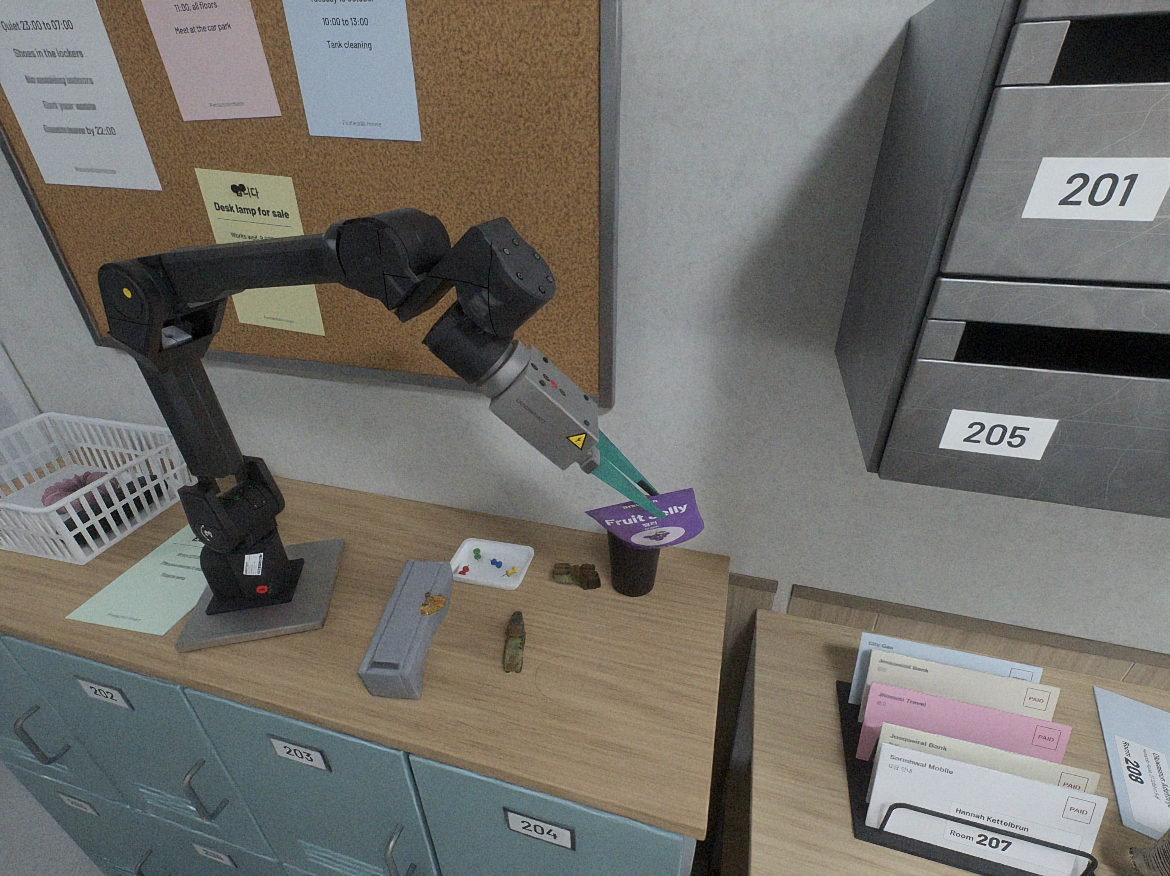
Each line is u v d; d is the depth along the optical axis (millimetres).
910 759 559
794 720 694
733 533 798
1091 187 298
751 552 805
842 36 504
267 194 722
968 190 313
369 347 798
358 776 660
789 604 830
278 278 468
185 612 731
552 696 622
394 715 604
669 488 791
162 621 718
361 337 793
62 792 1025
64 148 774
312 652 676
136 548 843
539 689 630
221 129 698
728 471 751
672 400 723
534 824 593
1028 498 386
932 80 390
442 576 679
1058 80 476
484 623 712
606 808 535
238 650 680
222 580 709
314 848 806
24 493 964
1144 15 264
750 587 829
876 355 440
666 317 672
